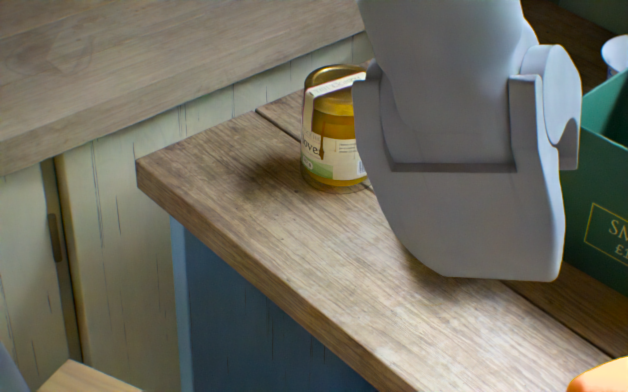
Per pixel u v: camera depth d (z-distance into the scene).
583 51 1.067
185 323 1.022
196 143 0.919
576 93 0.512
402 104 0.463
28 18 1.019
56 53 0.970
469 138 0.464
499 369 0.724
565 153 0.540
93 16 1.026
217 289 1.021
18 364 1.021
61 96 0.914
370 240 0.826
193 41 0.995
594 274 0.797
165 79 0.946
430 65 0.440
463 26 0.428
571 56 1.058
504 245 0.502
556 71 0.475
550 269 0.512
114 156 0.977
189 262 0.976
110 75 0.944
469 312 0.767
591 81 1.022
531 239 0.492
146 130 0.987
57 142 0.899
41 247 0.969
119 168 0.988
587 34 1.095
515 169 0.466
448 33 0.429
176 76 0.953
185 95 0.971
